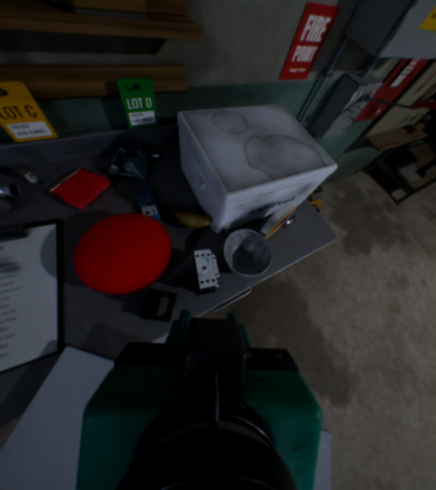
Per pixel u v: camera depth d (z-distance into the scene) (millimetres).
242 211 493
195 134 463
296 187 516
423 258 1907
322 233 646
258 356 124
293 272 1536
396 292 1649
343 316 1448
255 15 521
